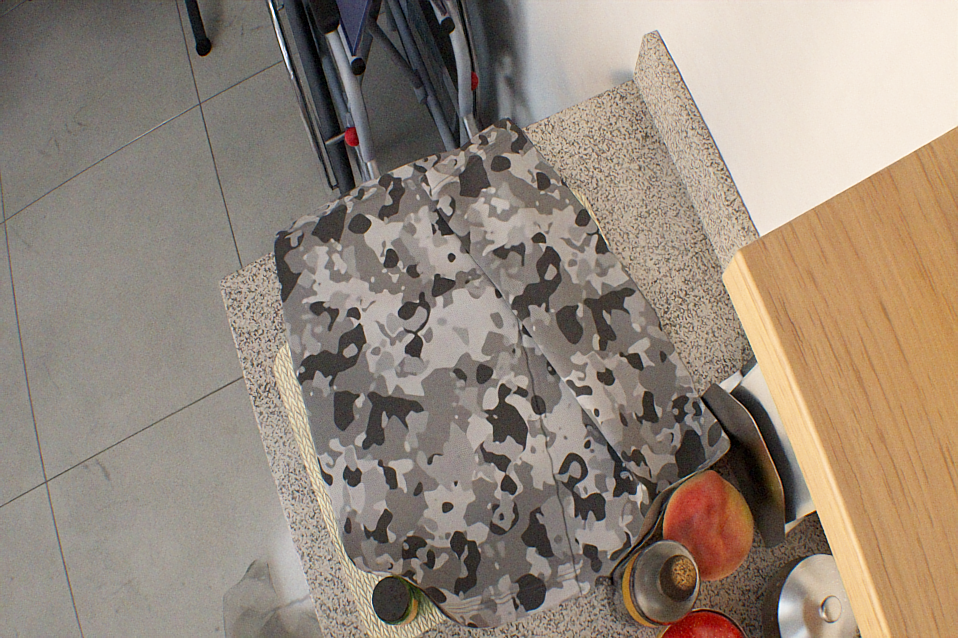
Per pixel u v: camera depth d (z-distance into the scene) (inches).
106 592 62.26
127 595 62.22
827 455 9.81
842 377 10.08
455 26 44.50
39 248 70.78
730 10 24.99
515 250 30.80
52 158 73.38
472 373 29.95
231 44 76.07
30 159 73.48
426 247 31.36
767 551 28.17
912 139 18.18
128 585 62.45
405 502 28.75
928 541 9.44
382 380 29.94
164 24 77.11
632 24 33.02
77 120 74.44
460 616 27.16
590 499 28.65
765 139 25.80
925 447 9.78
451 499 28.75
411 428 29.45
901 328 10.24
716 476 26.54
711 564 25.67
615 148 32.55
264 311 30.96
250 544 63.41
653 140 32.63
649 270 31.14
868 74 19.11
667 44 30.53
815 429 9.91
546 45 45.19
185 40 76.49
